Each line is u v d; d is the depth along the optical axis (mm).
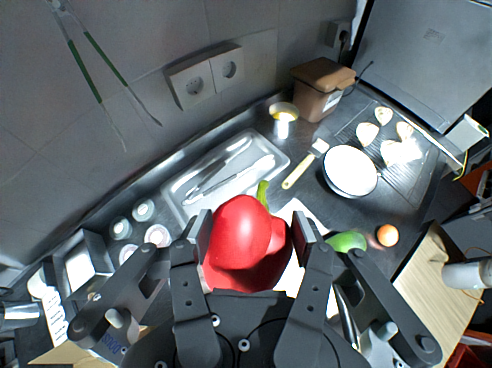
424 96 429
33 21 108
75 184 307
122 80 211
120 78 207
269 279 114
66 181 286
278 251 114
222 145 489
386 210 375
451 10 225
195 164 467
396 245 331
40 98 169
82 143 267
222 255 109
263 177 443
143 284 83
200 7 225
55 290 297
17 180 205
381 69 509
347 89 616
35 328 284
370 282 59
